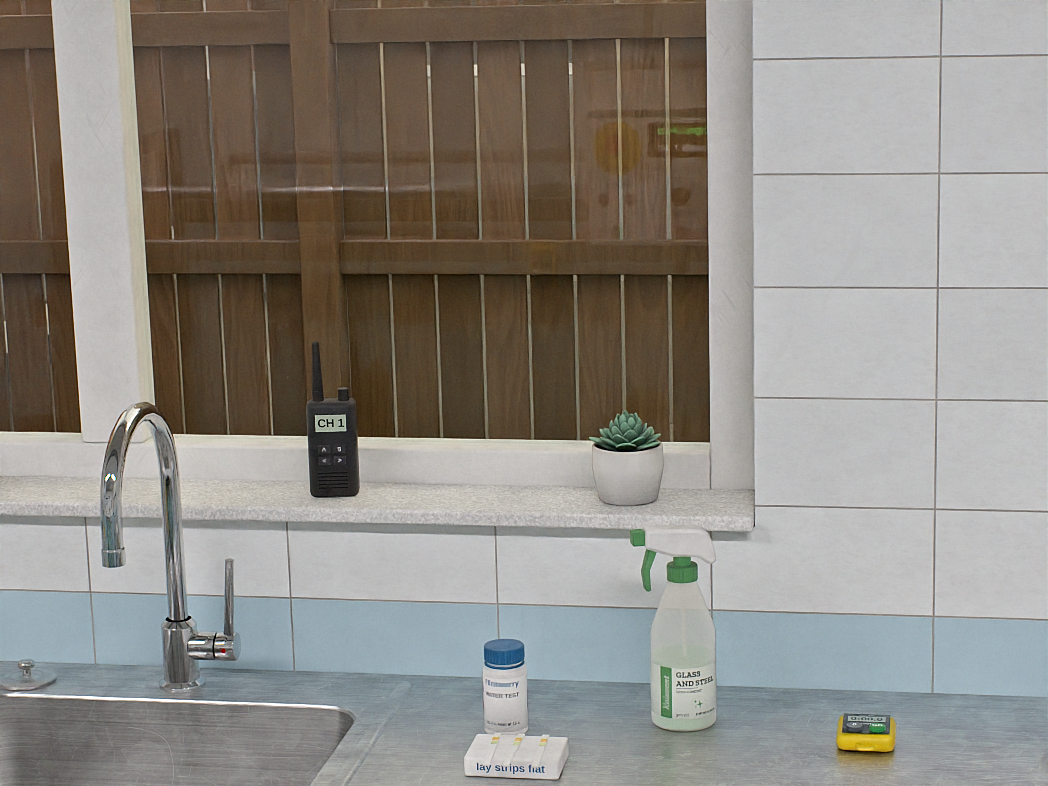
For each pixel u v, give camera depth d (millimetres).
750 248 2550
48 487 2707
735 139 2527
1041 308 2408
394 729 2451
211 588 2650
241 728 2545
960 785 2252
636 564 2550
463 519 2549
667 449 2636
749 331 2571
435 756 2368
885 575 2501
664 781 2283
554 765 2290
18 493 2682
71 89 2656
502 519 2541
